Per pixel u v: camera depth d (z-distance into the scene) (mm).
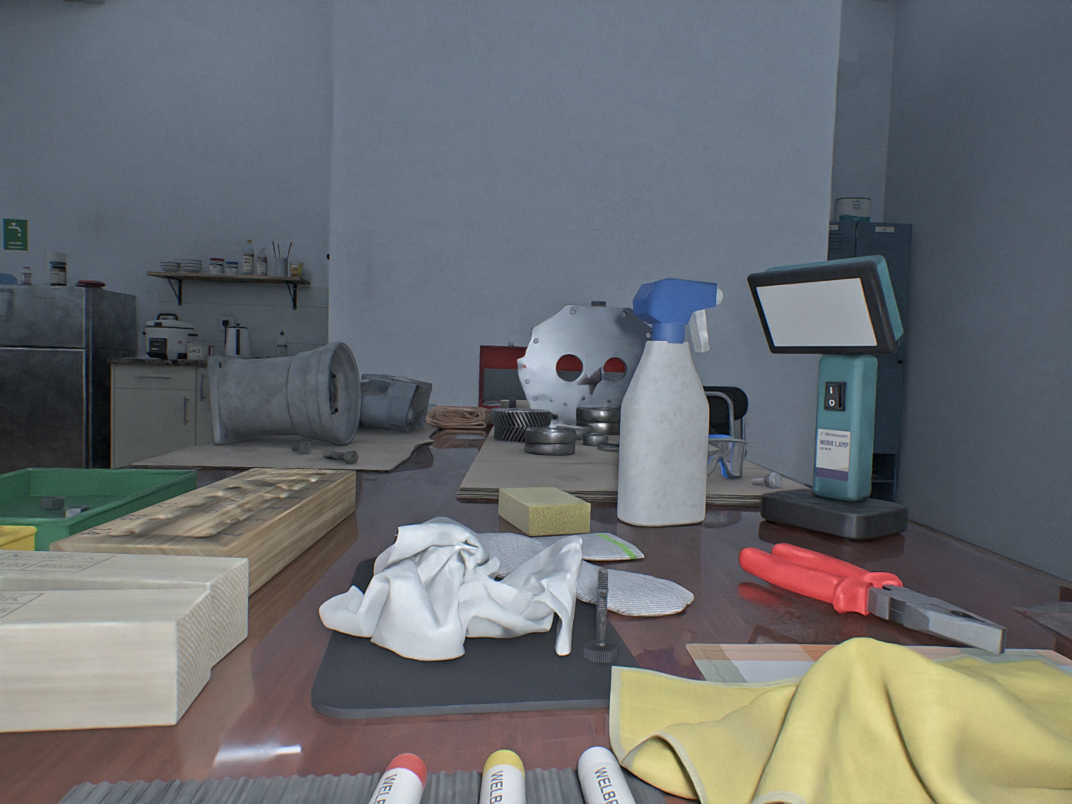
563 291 3123
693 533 680
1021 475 3536
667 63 3095
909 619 433
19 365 4097
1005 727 257
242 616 388
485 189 3086
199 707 316
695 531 689
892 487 4593
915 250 4512
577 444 1317
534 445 1148
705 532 686
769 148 3134
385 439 1371
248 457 1070
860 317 656
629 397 710
